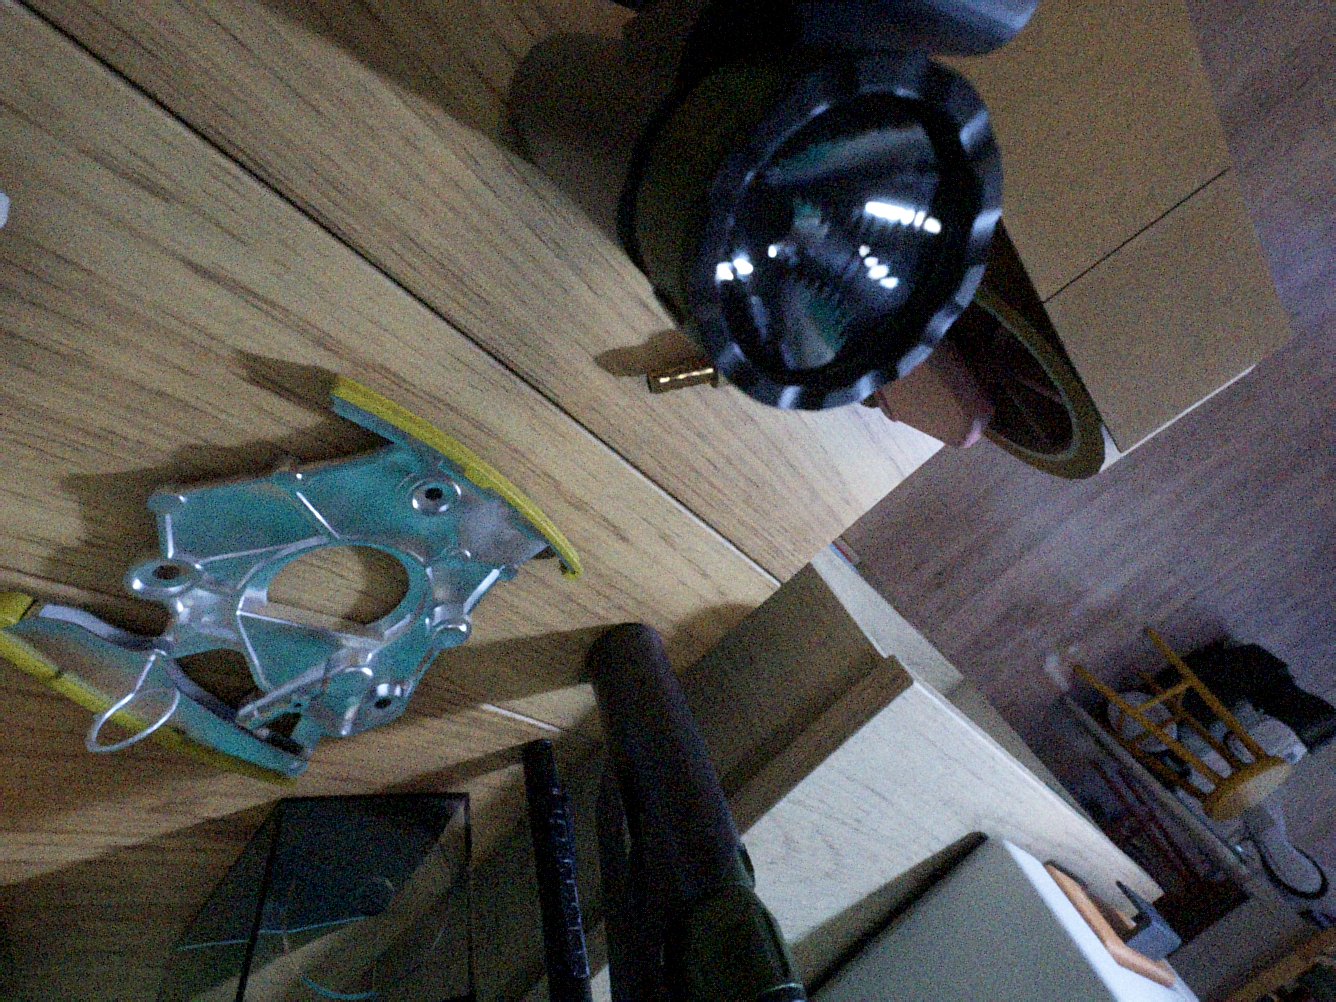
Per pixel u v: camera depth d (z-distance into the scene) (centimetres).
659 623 30.8
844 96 6.3
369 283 18.5
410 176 17.5
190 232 16.6
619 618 29.5
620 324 21.9
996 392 24.2
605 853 23.3
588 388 22.7
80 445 18.2
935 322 8.3
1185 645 268.0
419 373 20.2
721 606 31.9
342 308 18.5
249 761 24.1
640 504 26.5
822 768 31.4
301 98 16.0
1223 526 224.5
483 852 34.3
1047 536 188.6
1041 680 238.1
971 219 7.7
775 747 33.5
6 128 14.9
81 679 20.4
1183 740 268.1
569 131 11.8
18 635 19.1
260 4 15.1
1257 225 149.6
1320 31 127.2
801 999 19.7
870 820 36.5
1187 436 186.9
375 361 19.6
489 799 32.4
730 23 8.0
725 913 20.6
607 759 24.4
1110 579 216.7
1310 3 123.1
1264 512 229.2
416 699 27.2
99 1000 28.8
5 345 16.6
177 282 17.0
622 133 9.3
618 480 25.4
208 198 16.4
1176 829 403.8
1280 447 208.6
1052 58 13.8
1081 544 198.1
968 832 43.1
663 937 20.2
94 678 20.5
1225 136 132.1
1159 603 239.4
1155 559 220.4
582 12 17.2
